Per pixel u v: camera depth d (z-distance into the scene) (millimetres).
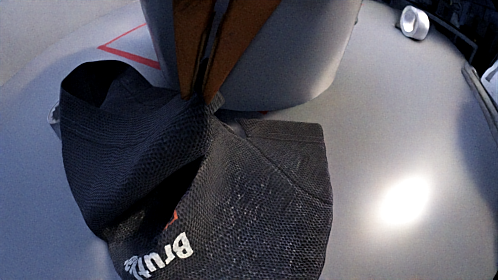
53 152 162
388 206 133
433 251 101
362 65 271
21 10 354
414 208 129
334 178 151
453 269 85
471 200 122
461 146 171
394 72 270
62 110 106
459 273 80
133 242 110
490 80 197
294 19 122
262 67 153
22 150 161
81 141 116
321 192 140
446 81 287
